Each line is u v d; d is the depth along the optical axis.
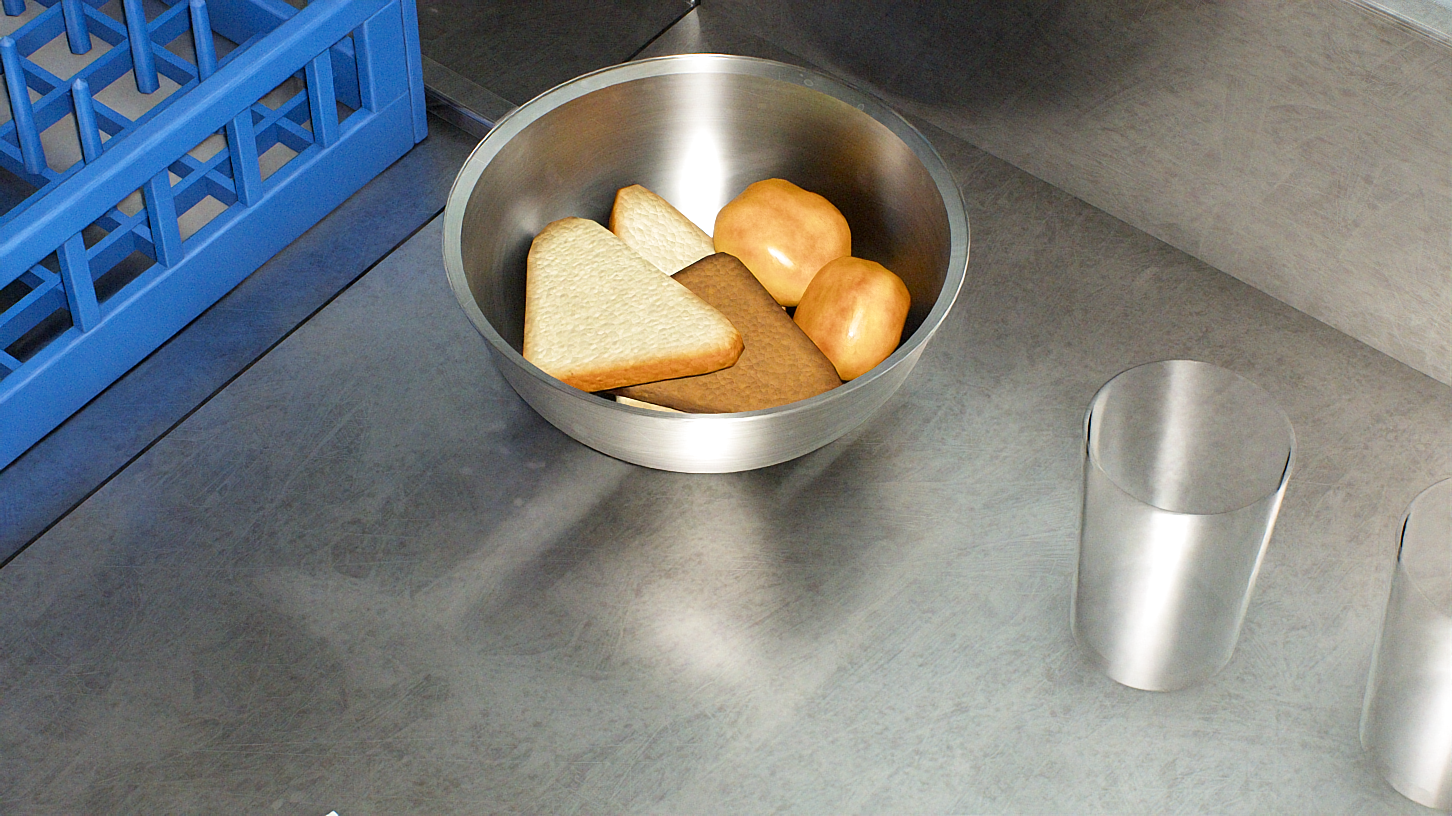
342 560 1.060
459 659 1.029
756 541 1.068
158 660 1.028
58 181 1.174
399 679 1.022
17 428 1.084
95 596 1.047
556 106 1.120
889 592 1.051
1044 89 1.171
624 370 1.055
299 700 1.016
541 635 1.036
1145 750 1.003
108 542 1.065
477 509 1.077
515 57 1.257
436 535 1.069
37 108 1.205
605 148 1.145
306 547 1.064
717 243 1.117
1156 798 0.989
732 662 1.029
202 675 1.023
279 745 1.002
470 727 1.008
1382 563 1.062
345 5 1.128
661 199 1.142
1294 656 1.032
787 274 1.105
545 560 1.061
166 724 1.008
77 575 1.054
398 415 1.110
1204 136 1.128
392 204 1.192
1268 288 1.157
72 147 1.215
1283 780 0.995
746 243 1.106
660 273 1.086
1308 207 1.115
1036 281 1.163
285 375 1.124
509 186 1.116
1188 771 0.997
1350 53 1.054
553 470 1.091
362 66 1.164
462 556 1.062
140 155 1.067
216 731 1.006
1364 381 1.126
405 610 1.044
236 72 1.097
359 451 1.097
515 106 1.214
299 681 1.021
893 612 1.045
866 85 1.241
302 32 1.114
